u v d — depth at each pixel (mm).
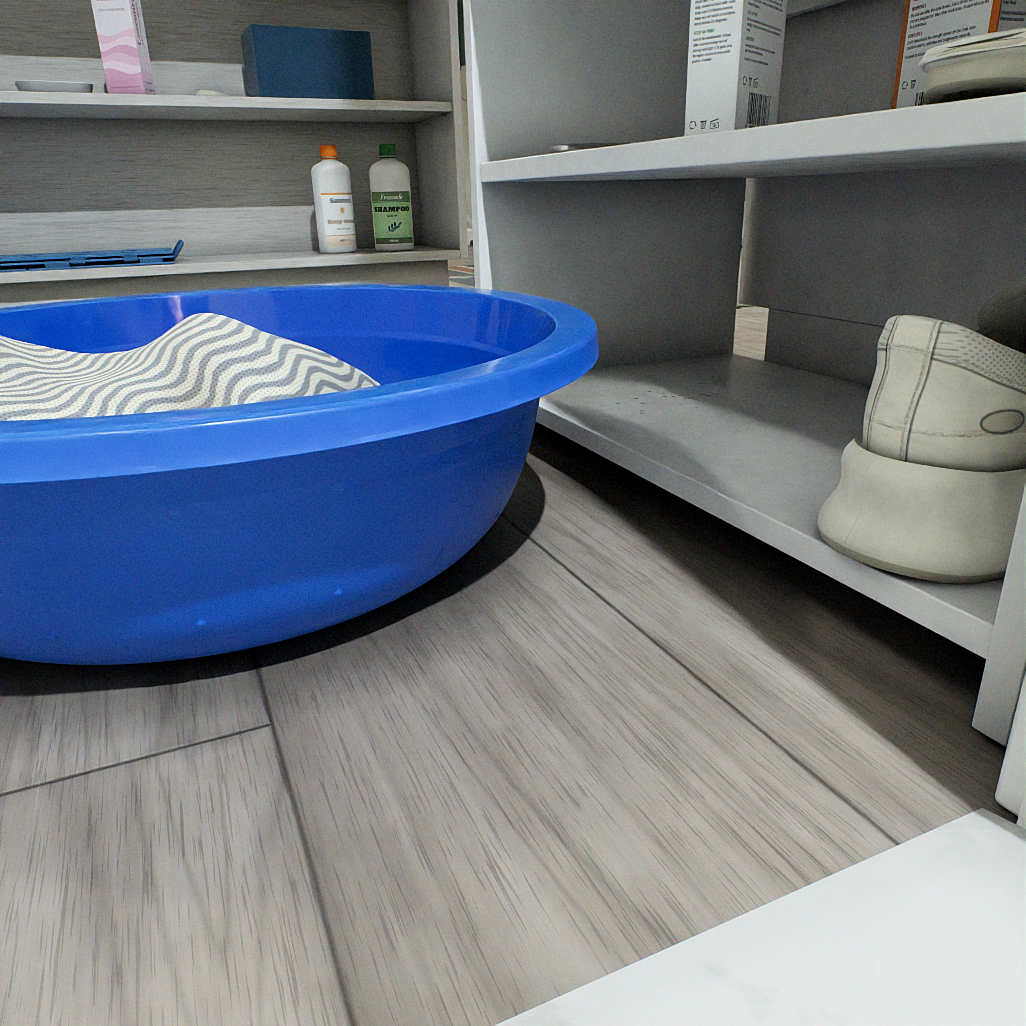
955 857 274
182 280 1612
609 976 239
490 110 705
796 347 831
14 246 1661
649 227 807
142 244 1755
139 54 1444
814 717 354
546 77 716
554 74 718
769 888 268
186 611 347
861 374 759
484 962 244
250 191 1808
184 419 279
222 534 330
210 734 353
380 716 362
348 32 1613
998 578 363
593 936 252
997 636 320
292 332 708
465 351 641
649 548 528
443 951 248
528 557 519
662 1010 224
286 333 708
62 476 269
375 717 362
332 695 379
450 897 267
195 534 325
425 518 390
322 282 1725
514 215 745
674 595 465
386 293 686
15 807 313
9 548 315
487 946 250
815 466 520
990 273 626
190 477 311
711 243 843
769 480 497
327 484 341
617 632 427
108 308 662
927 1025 217
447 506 399
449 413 329
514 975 240
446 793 314
